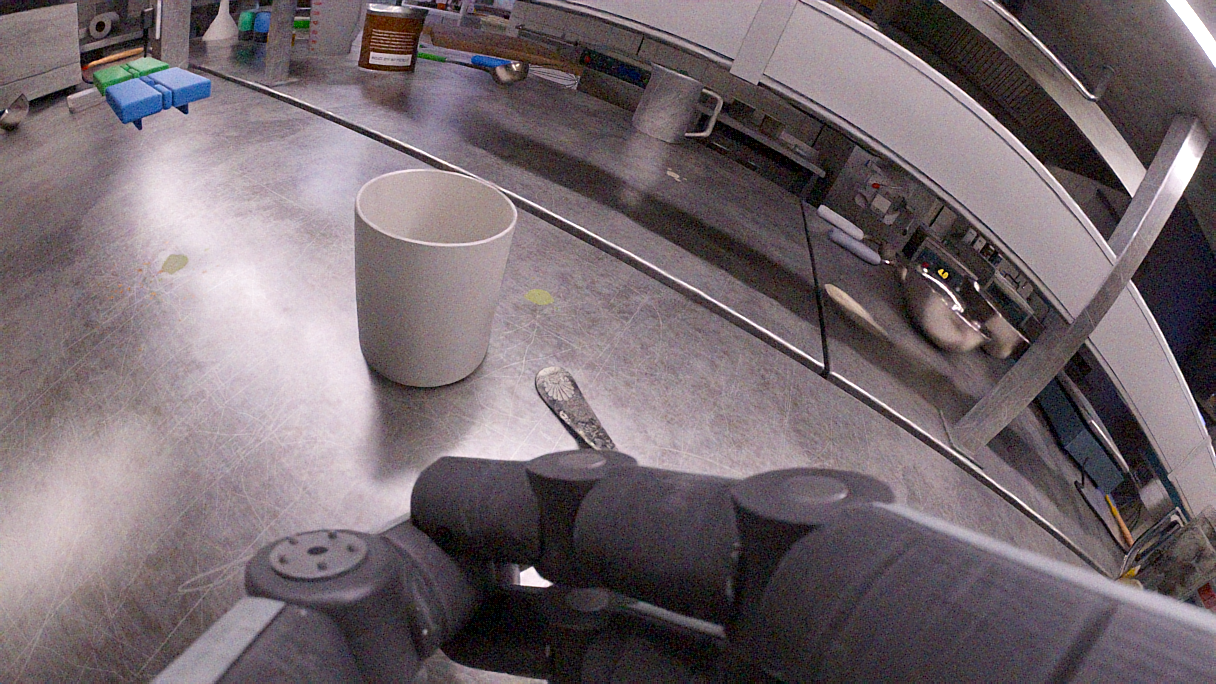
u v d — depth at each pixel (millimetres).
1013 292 1737
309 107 381
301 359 157
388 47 534
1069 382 522
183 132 253
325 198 250
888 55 195
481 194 173
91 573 51
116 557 61
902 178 1762
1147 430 180
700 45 243
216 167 231
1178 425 151
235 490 106
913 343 452
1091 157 1321
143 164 198
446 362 166
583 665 61
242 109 324
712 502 53
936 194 228
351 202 256
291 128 318
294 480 120
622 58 2080
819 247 585
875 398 309
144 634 53
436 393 173
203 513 93
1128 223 148
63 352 86
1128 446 1924
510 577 85
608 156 527
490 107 548
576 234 342
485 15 3642
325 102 395
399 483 138
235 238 189
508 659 65
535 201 347
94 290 115
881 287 578
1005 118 1784
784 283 410
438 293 139
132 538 70
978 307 596
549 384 198
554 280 267
